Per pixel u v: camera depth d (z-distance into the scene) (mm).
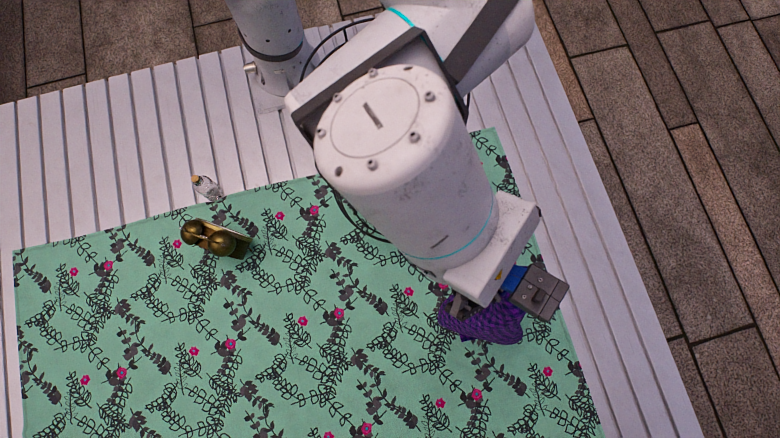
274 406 824
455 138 248
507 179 939
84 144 956
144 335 855
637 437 813
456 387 834
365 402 827
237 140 972
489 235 338
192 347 850
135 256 894
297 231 908
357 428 815
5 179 935
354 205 276
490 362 845
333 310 869
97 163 945
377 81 270
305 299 874
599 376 848
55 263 889
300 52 879
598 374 851
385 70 273
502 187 934
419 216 270
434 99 242
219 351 848
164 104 981
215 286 880
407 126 240
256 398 827
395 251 899
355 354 848
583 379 838
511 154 954
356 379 837
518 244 350
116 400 825
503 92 991
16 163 945
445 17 310
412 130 237
